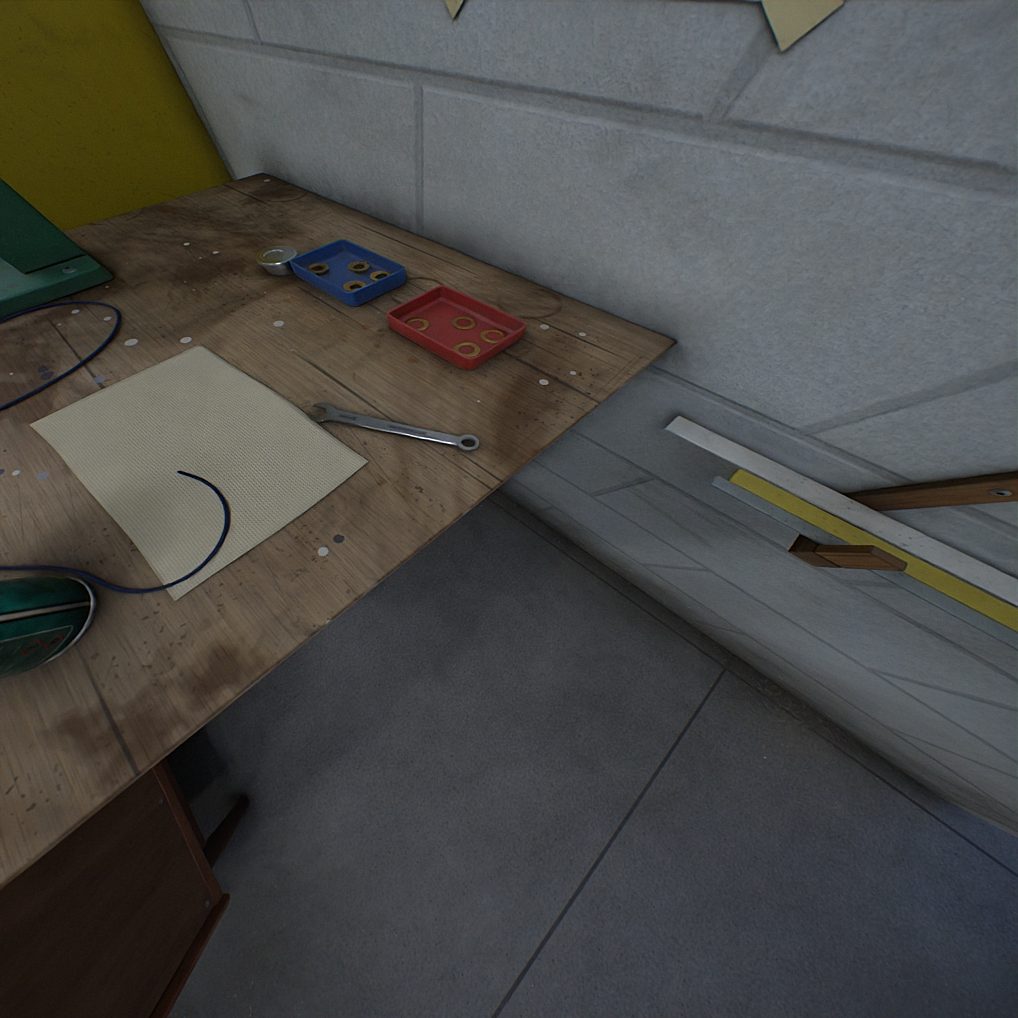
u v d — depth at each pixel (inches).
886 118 6.05
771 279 8.83
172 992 16.12
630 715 29.93
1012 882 24.35
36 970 14.12
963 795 23.94
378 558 7.95
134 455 9.61
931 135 5.89
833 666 21.91
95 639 7.19
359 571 7.80
